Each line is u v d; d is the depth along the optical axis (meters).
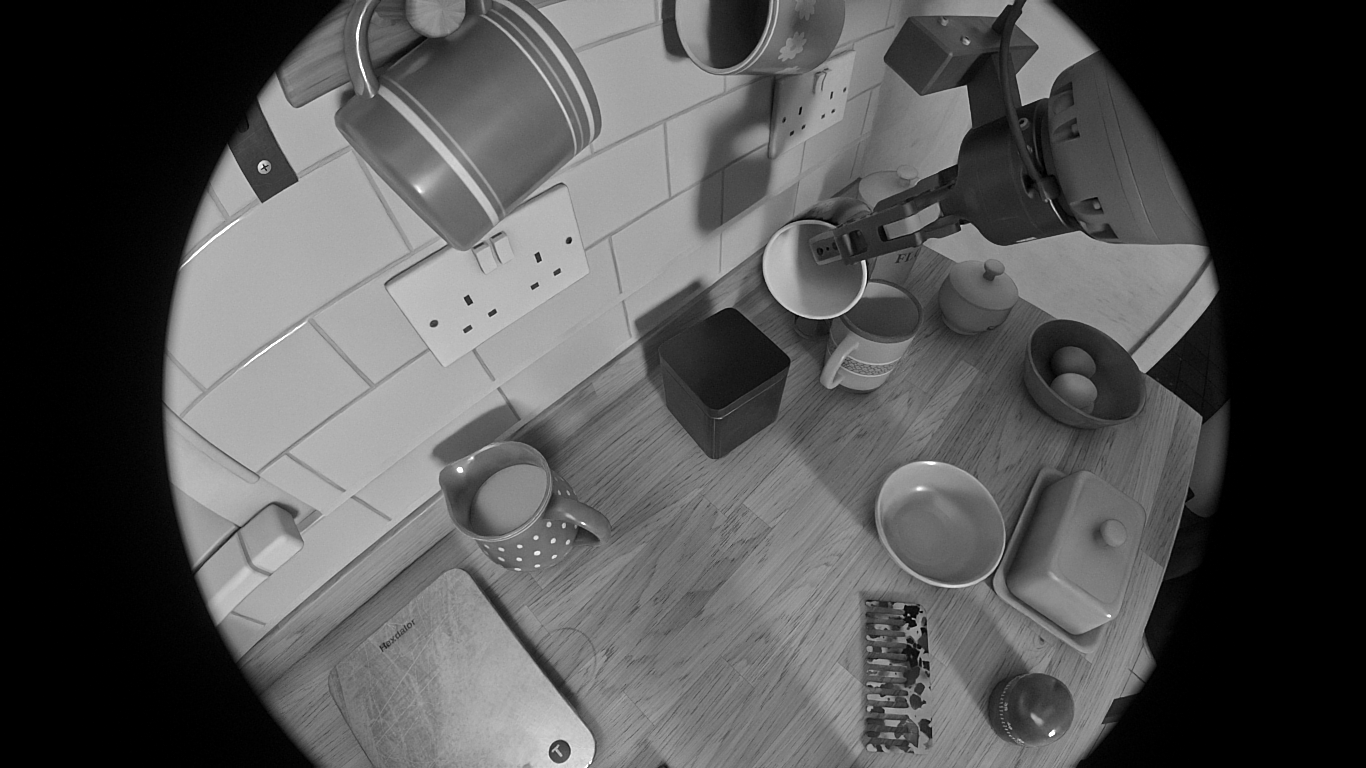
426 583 0.434
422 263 0.286
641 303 0.495
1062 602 0.368
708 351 0.455
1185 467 0.476
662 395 0.553
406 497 0.402
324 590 0.371
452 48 0.164
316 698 0.368
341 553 0.377
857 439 0.514
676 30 0.321
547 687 0.368
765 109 0.451
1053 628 0.381
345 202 0.234
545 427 0.480
